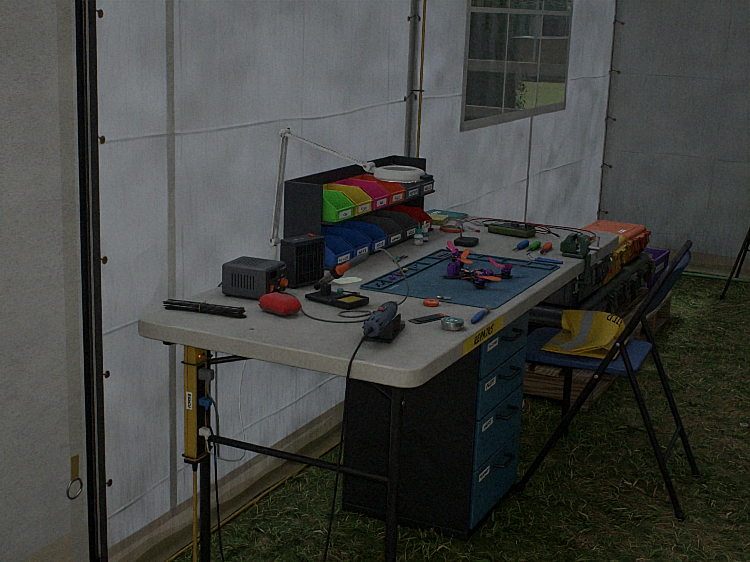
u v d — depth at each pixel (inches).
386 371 95.29
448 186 182.57
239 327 104.85
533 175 223.19
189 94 114.30
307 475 143.44
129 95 105.44
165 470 119.70
